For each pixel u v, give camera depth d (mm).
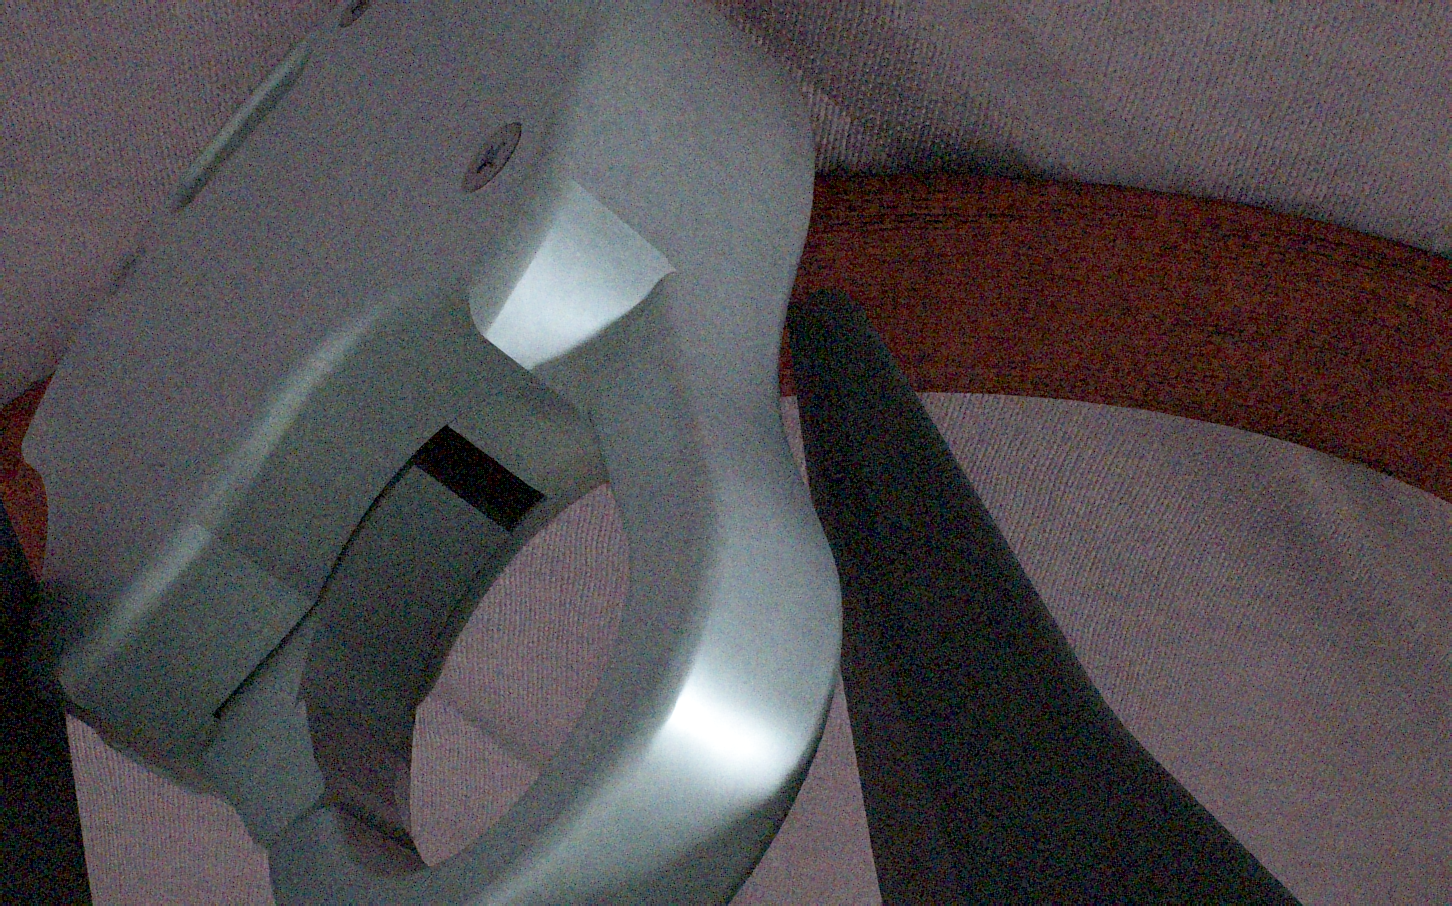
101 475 101
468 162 89
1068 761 71
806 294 127
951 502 81
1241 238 119
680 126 90
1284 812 163
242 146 115
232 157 115
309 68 114
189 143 128
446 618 96
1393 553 140
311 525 92
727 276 89
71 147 129
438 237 87
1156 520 141
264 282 99
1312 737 156
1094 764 70
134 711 92
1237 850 67
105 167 130
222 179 114
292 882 79
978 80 117
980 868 68
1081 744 71
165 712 92
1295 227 118
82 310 140
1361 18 110
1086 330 126
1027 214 120
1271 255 120
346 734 88
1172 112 116
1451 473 130
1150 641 150
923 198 120
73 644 91
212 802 184
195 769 94
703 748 70
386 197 94
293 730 87
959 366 129
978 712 73
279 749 87
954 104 118
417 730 170
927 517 81
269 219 104
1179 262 121
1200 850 67
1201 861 67
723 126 92
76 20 122
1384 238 119
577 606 156
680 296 86
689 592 71
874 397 87
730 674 71
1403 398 126
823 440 86
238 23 121
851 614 85
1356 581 142
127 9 121
